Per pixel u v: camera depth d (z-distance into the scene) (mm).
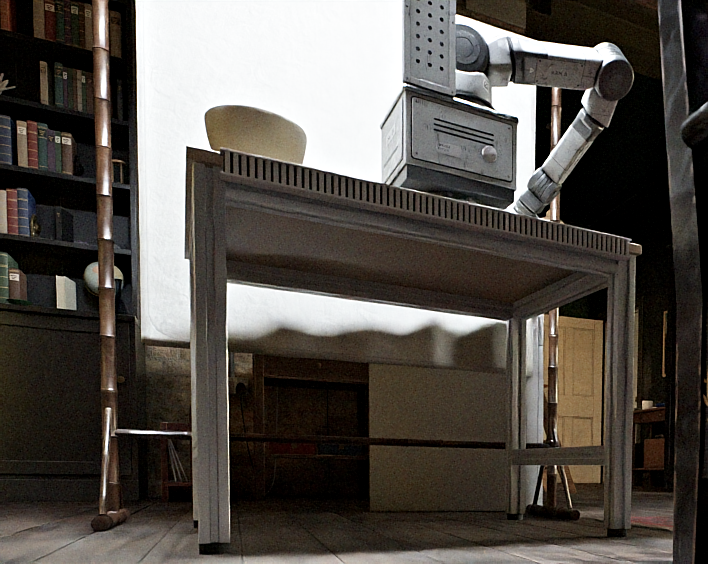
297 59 1925
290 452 3378
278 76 1902
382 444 2104
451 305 2060
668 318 6571
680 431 925
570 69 1640
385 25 2027
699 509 902
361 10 1993
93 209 3198
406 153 1431
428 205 1361
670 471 6591
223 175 1184
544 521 2172
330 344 2011
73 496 2924
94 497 2959
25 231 2923
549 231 1499
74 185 3021
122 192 3091
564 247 1539
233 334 1893
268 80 1893
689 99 906
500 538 1613
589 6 4472
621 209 8299
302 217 1313
